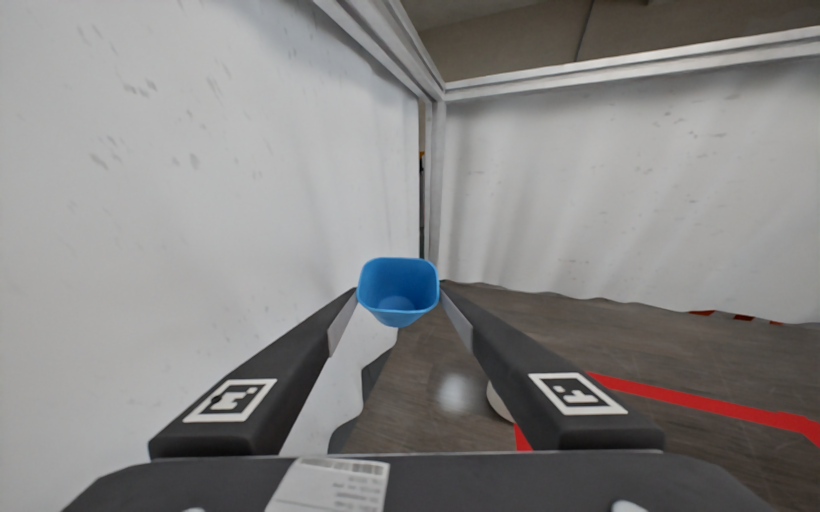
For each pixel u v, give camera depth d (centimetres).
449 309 14.6
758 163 42.9
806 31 30.6
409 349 52.0
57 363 10.3
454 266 77.0
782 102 37.9
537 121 49.9
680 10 178.3
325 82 23.0
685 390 40.5
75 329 10.3
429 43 236.2
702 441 33.3
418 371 46.4
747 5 168.2
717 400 38.6
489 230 67.4
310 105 21.8
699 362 45.7
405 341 54.3
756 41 32.2
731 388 40.5
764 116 39.0
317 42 21.2
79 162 9.6
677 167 46.2
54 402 10.5
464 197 62.7
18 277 8.8
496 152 54.6
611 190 52.2
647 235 54.8
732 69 36.0
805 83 36.4
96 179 10.2
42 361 9.9
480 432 35.6
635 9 184.7
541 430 5.5
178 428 5.1
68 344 10.3
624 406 5.5
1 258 8.4
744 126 40.1
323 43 21.8
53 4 9.1
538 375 6.6
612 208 53.5
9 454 9.6
